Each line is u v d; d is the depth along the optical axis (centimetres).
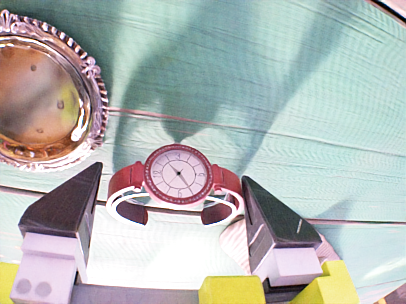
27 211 10.6
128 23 11.5
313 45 13.3
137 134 15.6
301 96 15.4
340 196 22.7
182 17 11.7
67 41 11.0
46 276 9.4
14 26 10.0
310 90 15.2
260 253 13.3
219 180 15.3
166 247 23.9
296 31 12.7
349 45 13.5
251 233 14.8
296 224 13.4
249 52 13.2
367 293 49.5
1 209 18.1
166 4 11.2
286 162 18.8
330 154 18.9
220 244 24.4
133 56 12.6
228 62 13.5
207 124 15.8
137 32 11.8
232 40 12.7
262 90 14.8
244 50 13.1
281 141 17.5
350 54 13.8
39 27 10.3
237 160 18.0
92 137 14.5
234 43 12.8
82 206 11.8
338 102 16.0
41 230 10.1
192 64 13.3
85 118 13.9
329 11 12.1
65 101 13.5
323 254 29.2
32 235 10.1
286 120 16.4
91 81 12.4
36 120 13.8
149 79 13.5
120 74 13.1
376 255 34.7
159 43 12.3
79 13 10.8
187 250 24.7
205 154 17.3
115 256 24.0
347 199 23.3
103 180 17.6
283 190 20.8
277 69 14.0
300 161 19.0
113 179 15.5
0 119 13.4
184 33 12.2
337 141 18.2
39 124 14.0
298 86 14.9
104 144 15.7
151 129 15.5
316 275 11.6
